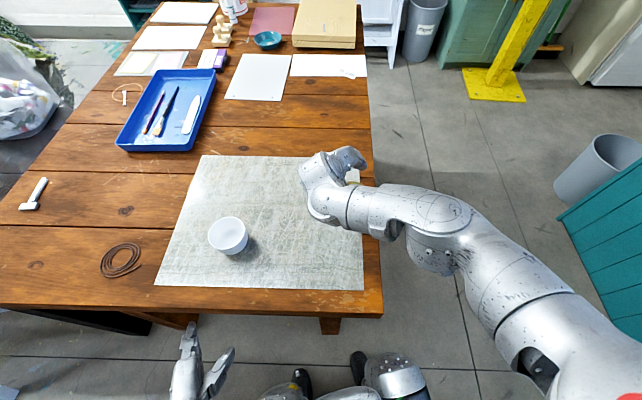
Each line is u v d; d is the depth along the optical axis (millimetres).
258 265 505
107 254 514
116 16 2282
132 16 2018
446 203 275
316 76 825
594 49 1987
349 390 440
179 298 474
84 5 2218
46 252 519
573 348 156
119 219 558
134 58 869
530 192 1552
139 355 1113
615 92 2046
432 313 1202
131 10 1972
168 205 576
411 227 275
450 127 1839
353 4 973
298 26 887
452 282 1275
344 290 482
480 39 1979
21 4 2223
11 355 1118
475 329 1167
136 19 2058
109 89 790
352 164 449
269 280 490
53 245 527
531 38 1964
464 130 1824
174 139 676
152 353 1117
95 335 1153
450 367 1092
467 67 2196
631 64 1879
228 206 574
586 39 2053
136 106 705
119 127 704
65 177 616
